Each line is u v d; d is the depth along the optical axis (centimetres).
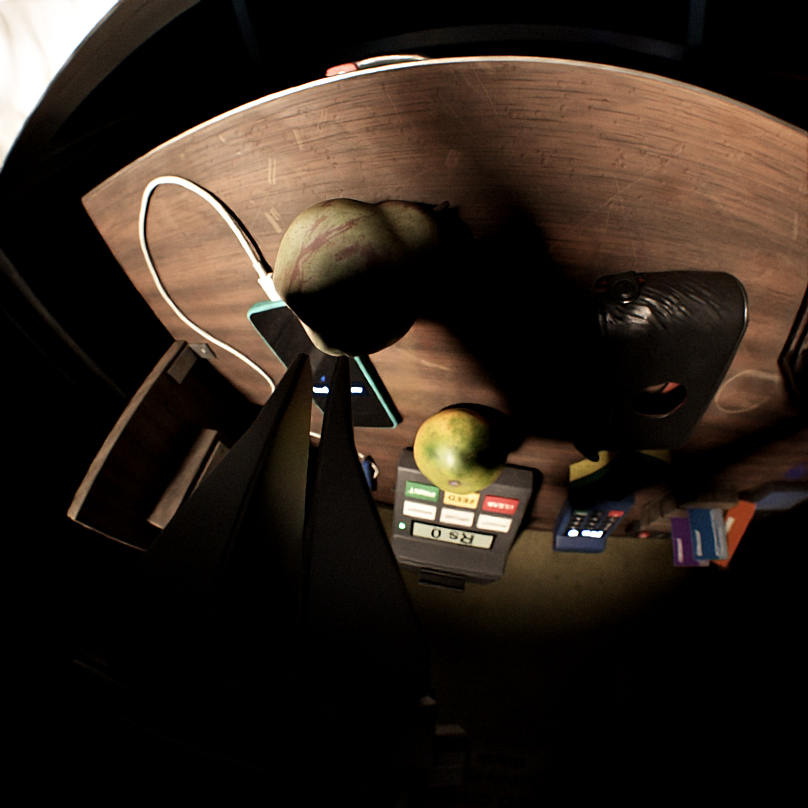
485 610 46.9
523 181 12.4
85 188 23.6
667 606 40.9
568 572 48.4
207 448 28.3
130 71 46.9
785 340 13.2
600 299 13.5
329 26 44.5
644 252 13.2
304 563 5.2
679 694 31.0
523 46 43.3
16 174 11.4
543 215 13.4
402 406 29.6
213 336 26.8
